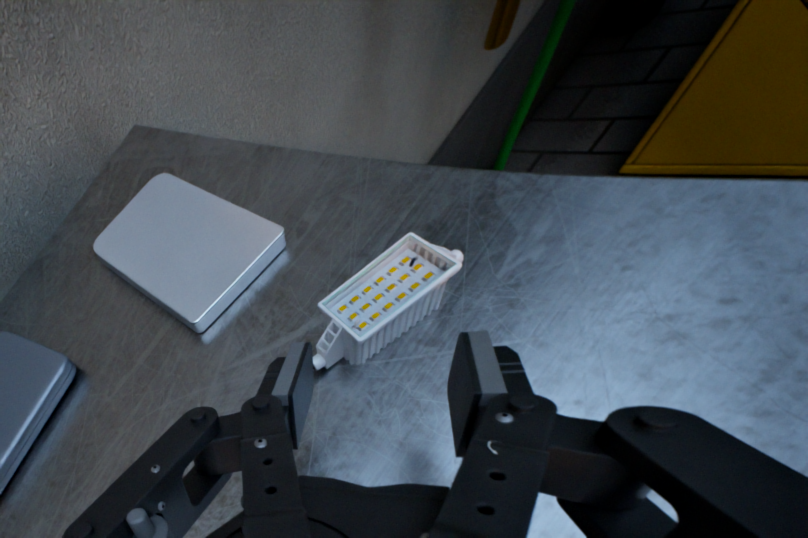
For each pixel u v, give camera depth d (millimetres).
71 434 233
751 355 137
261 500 78
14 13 261
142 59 325
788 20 752
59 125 303
